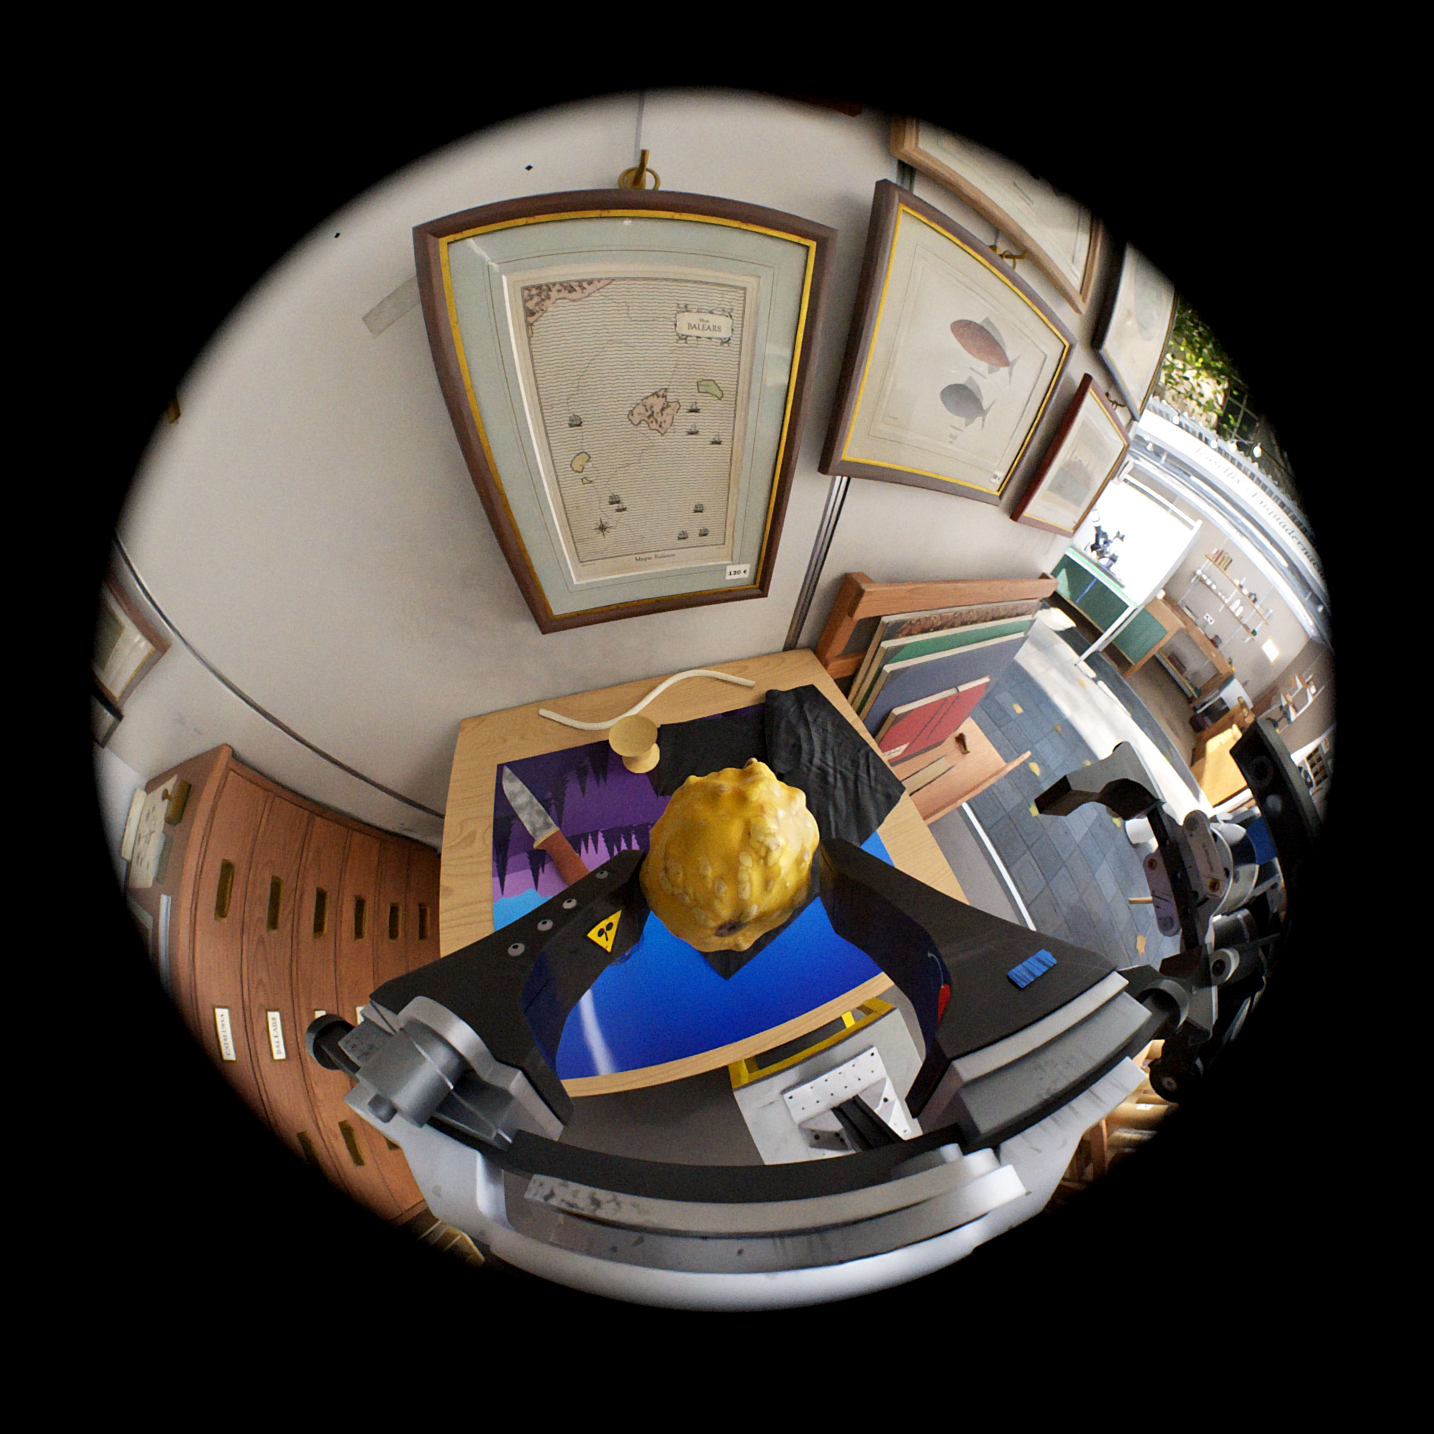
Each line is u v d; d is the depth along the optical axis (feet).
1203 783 3.332
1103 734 4.650
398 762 1.501
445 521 0.737
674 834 0.281
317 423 0.318
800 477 1.013
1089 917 2.419
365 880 1.638
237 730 0.722
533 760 1.298
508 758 1.296
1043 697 5.259
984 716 4.822
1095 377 0.582
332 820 1.515
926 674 1.901
